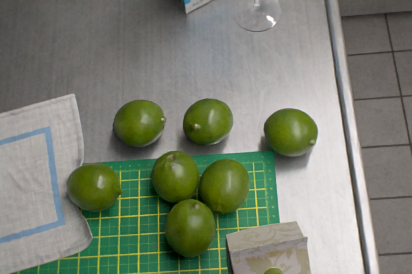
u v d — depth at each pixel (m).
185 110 0.951
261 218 0.867
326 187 0.882
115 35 1.018
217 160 0.858
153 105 0.899
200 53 0.992
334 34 0.974
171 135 0.935
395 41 2.000
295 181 0.889
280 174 0.895
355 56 1.988
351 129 0.903
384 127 1.877
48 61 1.007
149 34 1.014
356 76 1.957
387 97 1.918
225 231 0.863
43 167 0.924
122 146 0.933
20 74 1.000
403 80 1.939
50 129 0.953
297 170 0.896
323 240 0.850
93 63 0.999
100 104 0.966
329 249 0.844
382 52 1.987
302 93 0.948
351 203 0.869
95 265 0.857
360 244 0.844
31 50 1.018
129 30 1.021
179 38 1.007
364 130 1.878
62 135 0.947
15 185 0.915
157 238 0.866
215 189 0.830
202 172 0.903
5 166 0.930
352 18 2.049
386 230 1.745
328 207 0.869
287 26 1.001
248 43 0.993
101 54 1.005
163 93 0.966
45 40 1.025
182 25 1.017
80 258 0.863
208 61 0.984
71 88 0.982
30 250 0.872
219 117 0.874
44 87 0.987
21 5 1.059
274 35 0.995
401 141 1.854
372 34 2.018
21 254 0.870
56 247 0.871
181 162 0.840
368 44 2.003
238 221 0.868
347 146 0.898
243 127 0.931
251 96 0.952
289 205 0.875
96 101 0.969
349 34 2.024
